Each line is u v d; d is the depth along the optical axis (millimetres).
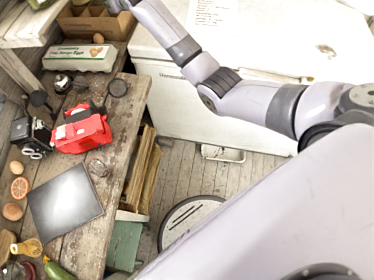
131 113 686
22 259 512
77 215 560
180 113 1131
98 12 790
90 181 602
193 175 1499
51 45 801
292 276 85
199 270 92
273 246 93
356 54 716
